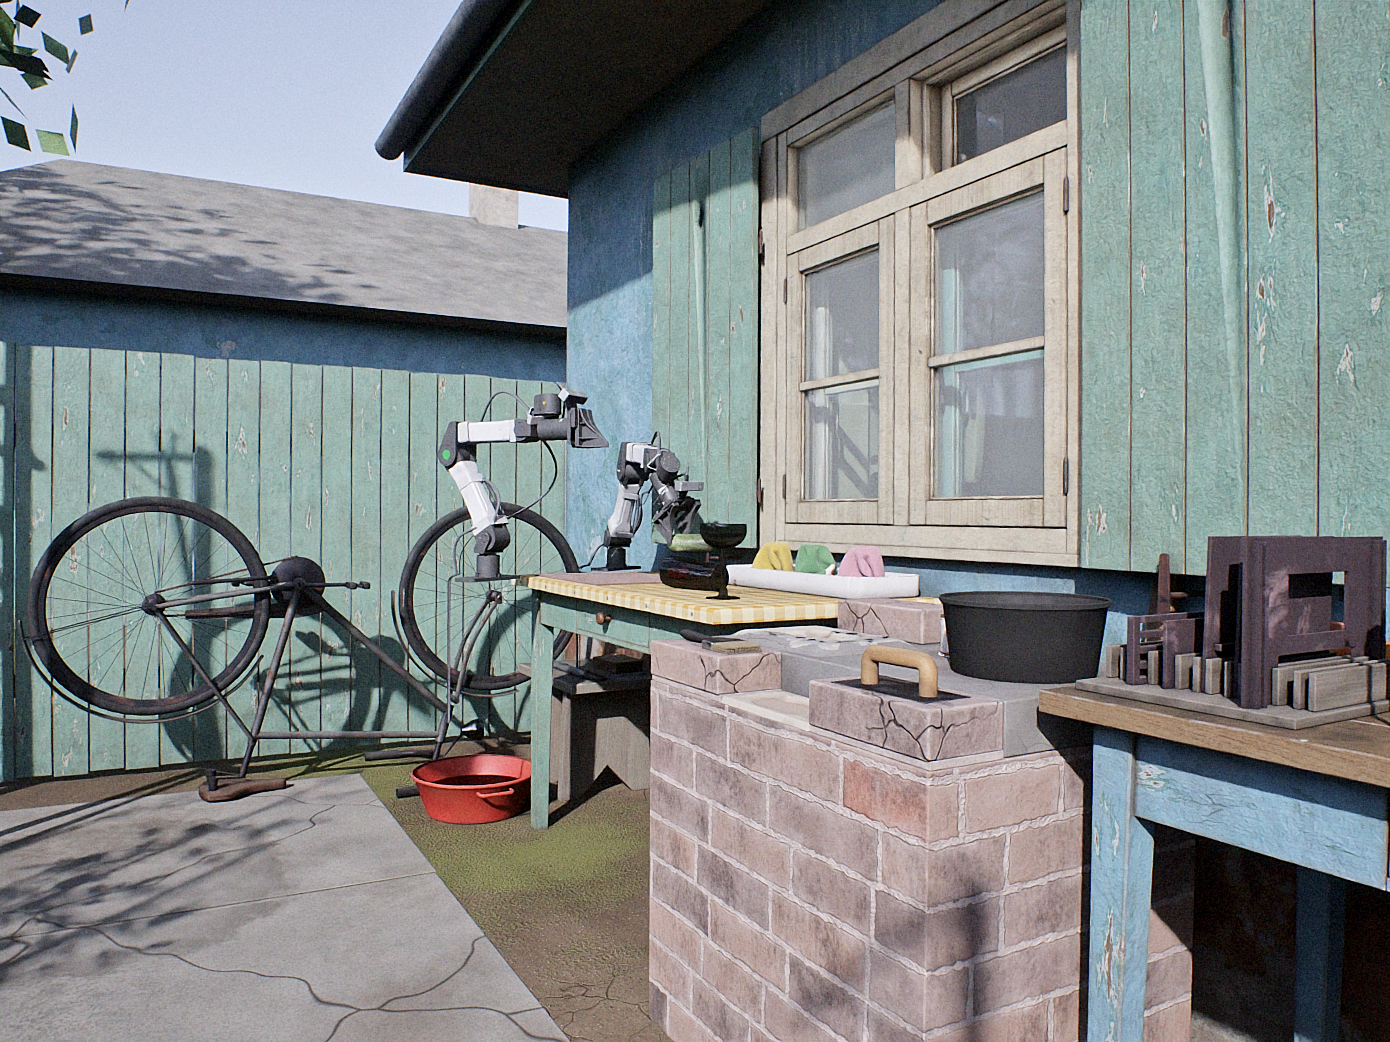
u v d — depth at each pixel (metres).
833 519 2.526
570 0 2.826
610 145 3.827
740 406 2.805
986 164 2.063
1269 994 1.546
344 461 3.773
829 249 2.545
